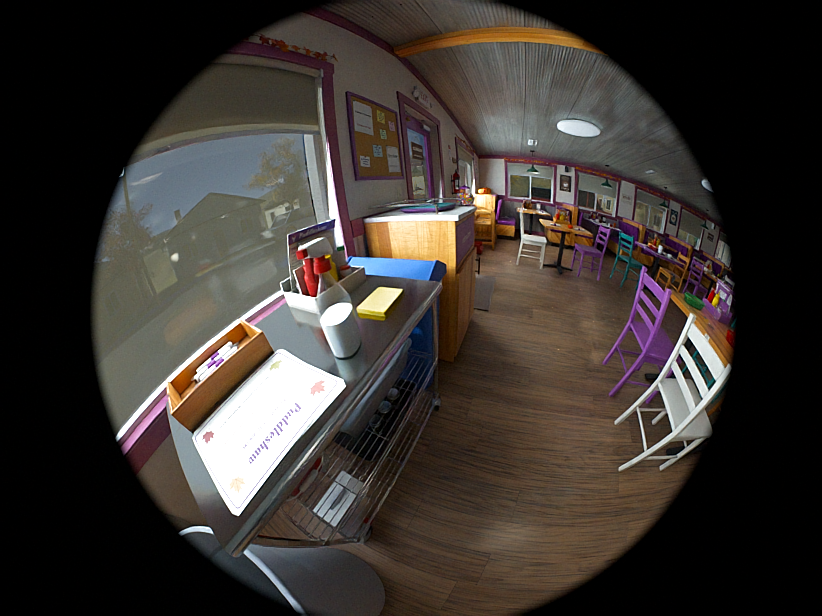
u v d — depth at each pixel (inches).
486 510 25.42
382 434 34.90
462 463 35.08
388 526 24.48
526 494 26.16
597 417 35.15
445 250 43.14
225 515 4.88
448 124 88.11
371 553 19.27
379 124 42.00
